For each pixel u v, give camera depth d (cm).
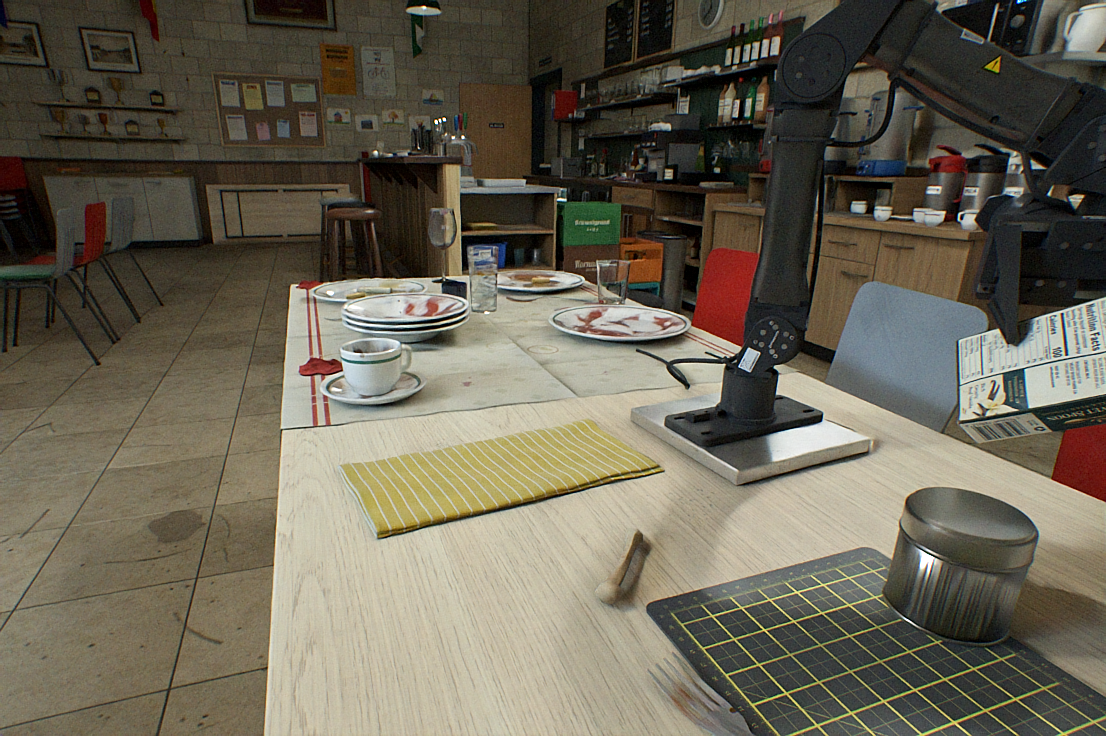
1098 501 62.3
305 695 38.5
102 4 735.6
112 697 130.5
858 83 385.1
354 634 43.6
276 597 47.1
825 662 41.2
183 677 135.6
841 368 152.3
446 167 375.2
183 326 423.7
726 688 39.1
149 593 161.8
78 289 364.9
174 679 135.0
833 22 57.4
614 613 46.0
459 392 89.8
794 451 68.4
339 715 37.1
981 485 65.1
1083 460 105.4
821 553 53.4
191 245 810.9
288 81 818.4
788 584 48.9
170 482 217.9
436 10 553.5
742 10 475.4
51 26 727.7
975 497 45.3
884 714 37.3
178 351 368.3
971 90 57.2
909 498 45.7
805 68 59.1
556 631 44.2
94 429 260.0
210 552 179.2
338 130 857.4
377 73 850.1
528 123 918.0
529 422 79.9
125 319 440.6
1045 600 47.9
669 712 37.6
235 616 154.1
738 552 53.4
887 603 46.4
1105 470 103.8
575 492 63.0
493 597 47.6
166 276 606.3
